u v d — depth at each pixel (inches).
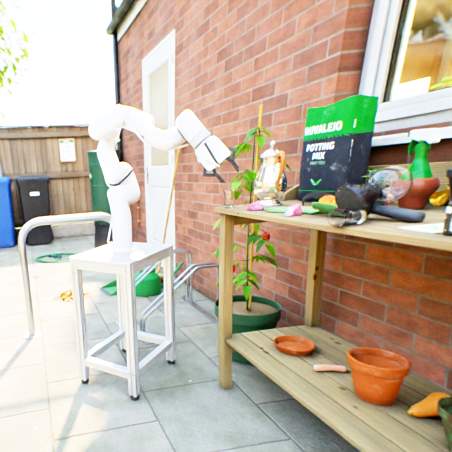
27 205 227.16
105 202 197.62
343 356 64.45
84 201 256.94
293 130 80.45
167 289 81.10
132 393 72.87
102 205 198.30
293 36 79.21
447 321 56.66
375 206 44.37
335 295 73.99
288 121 81.66
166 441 62.02
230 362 73.78
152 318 110.97
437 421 49.52
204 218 121.84
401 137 58.19
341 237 71.24
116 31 194.89
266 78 87.51
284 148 83.34
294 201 68.16
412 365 62.08
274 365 62.36
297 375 59.40
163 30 140.70
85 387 78.05
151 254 72.03
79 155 249.79
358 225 42.24
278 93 84.06
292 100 80.23
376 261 65.29
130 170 74.72
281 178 62.41
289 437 62.36
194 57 119.33
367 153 58.66
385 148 62.29
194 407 69.99
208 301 122.16
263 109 89.12
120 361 87.47
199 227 125.98
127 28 179.56
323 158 61.68
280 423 65.27
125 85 192.54
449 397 45.90
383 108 67.09
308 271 74.28
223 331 71.96
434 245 33.97
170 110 140.48
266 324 79.58
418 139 51.75
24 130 239.95
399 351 63.65
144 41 160.57
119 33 191.00
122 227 73.33
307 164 65.07
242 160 98.54
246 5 93.15
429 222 40.99
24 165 244.25
